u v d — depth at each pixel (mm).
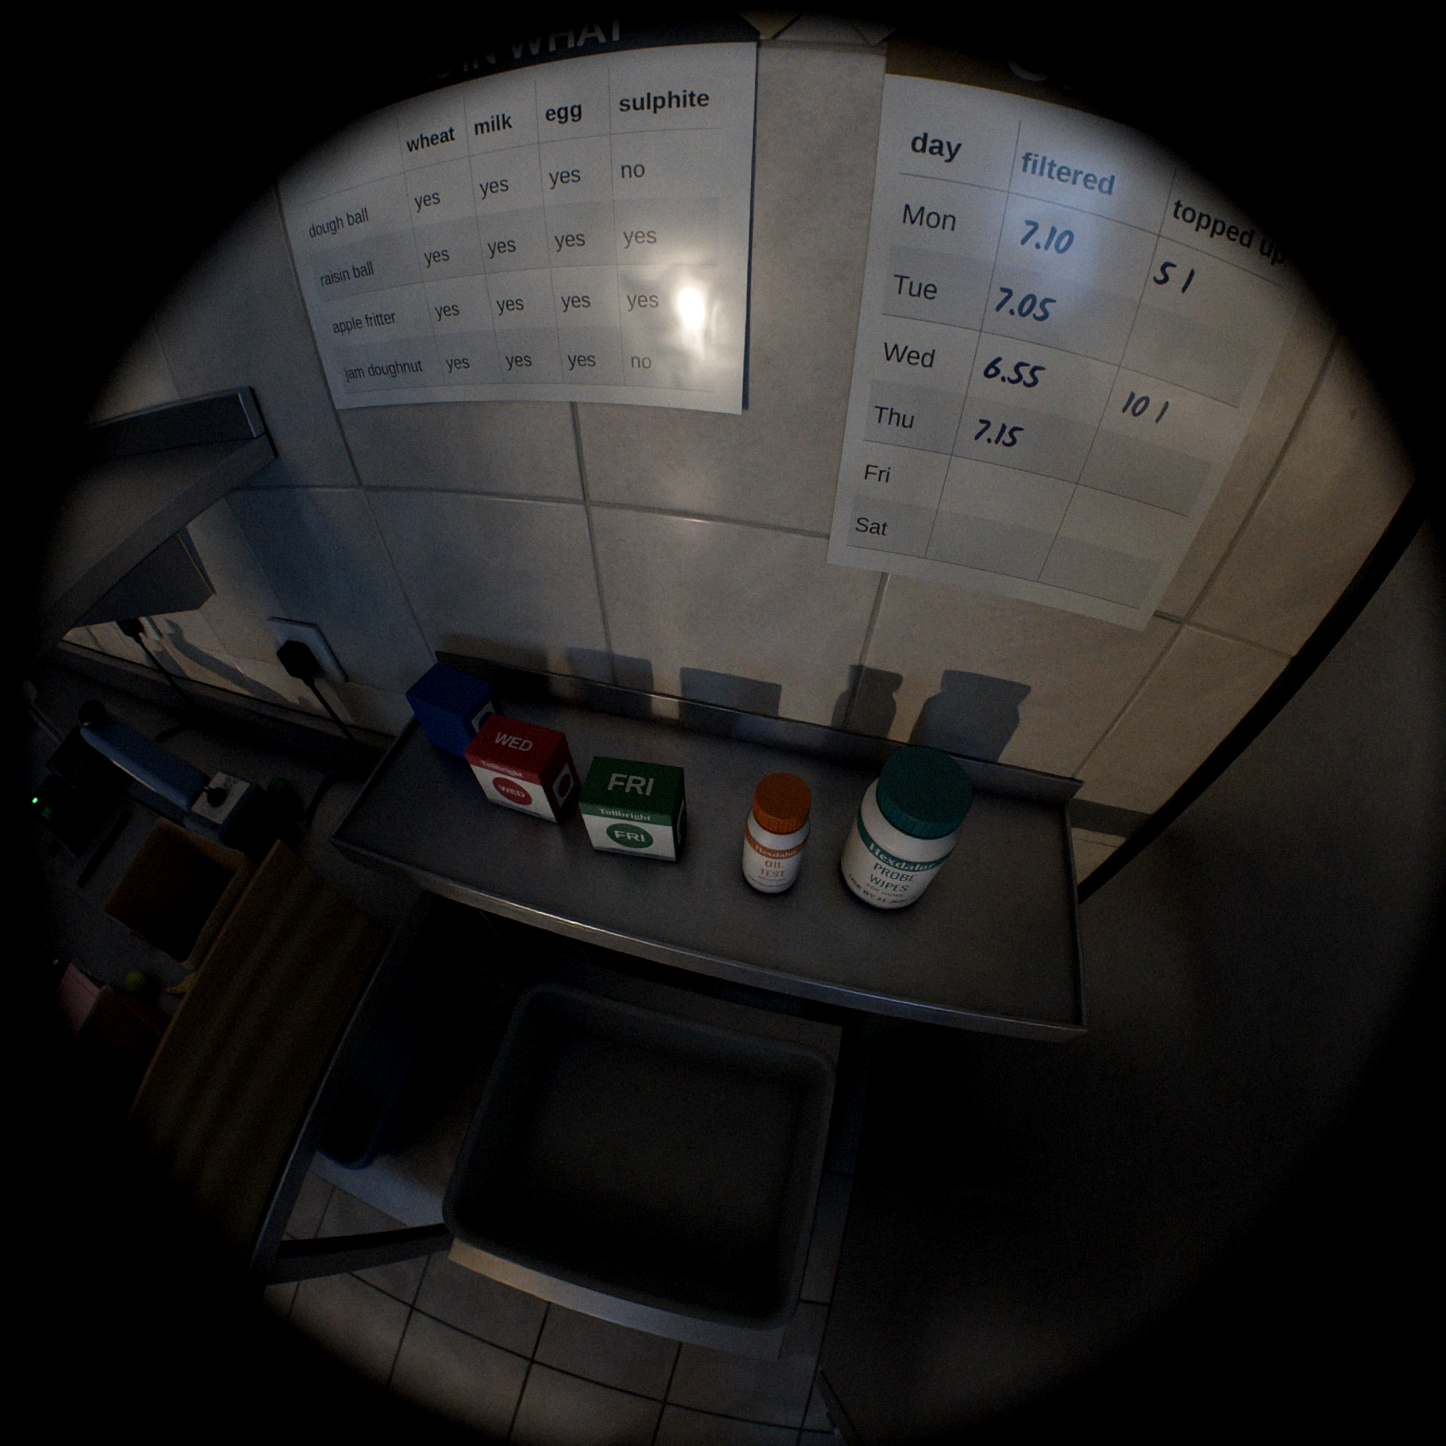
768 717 471
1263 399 202
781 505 330
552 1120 824
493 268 245
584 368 284
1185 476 245
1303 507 231
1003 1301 382
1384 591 204
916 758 348
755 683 450
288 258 242
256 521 427
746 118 175
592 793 380
